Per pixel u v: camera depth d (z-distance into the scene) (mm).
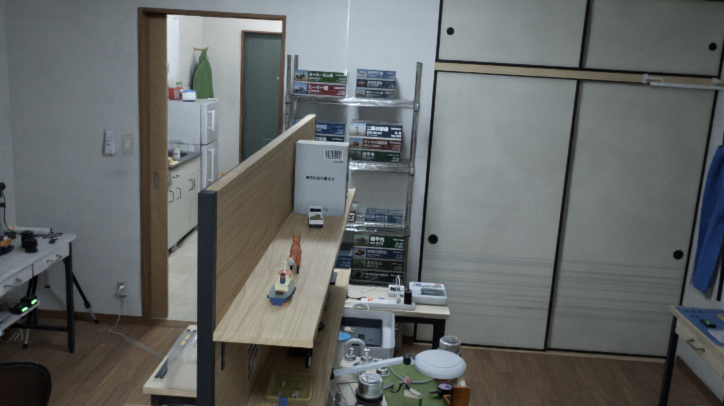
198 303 1110
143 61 4075
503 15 3938
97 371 3773
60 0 4011
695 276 3951
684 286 4261
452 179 4156
